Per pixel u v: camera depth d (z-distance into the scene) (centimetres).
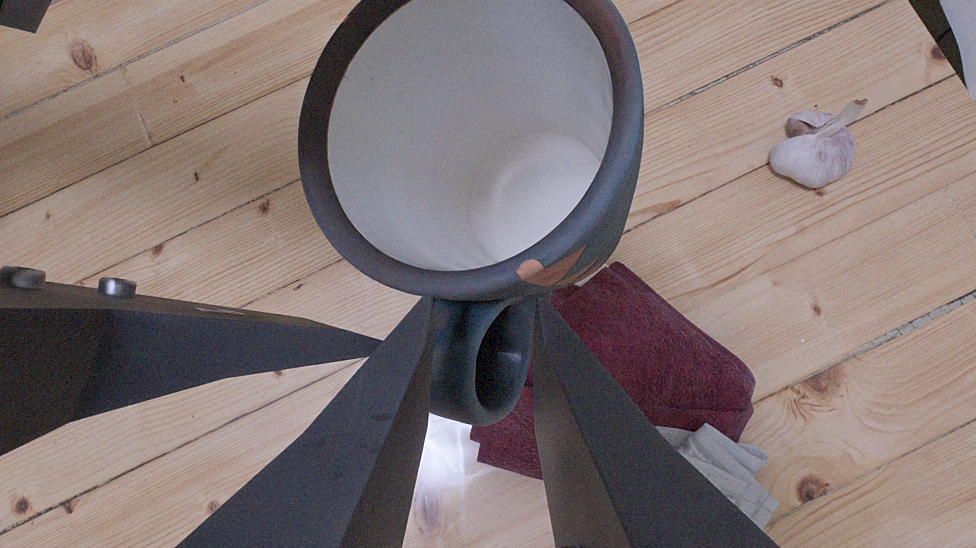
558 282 13.4
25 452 48.2
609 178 10.7
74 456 48.0
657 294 47.0
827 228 48.9
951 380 46.8
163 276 50.0
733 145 50.2
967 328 47.3
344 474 7.2
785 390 47.0
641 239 49.2
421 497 46.7
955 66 65.8
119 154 51.8
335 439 7.7
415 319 10.3
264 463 47.4
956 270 48.1
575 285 46.2
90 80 53.0
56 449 48.1
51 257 50.6
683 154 50.2
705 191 49.7
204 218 50.7
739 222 49.2
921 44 51.1
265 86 52.4
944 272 48.1
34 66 53.3
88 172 51.6
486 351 16.0
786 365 47.3
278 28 53.2
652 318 44.3
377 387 8.7
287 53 52.8
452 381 13.2
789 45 51.4
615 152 10.7
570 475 8.7
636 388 42.6
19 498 47.6
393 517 8.9
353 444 7.7
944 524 45.2
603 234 12.0
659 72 51.4
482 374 15.8
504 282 11.1
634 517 6.9
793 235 48.9
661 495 7.1
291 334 11.7
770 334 47.7
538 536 46.0
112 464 47.8
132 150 51.8
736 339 47.8
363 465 7.4
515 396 15.5
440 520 46.4
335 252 49.9
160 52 53.2
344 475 7.2
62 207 51.2
